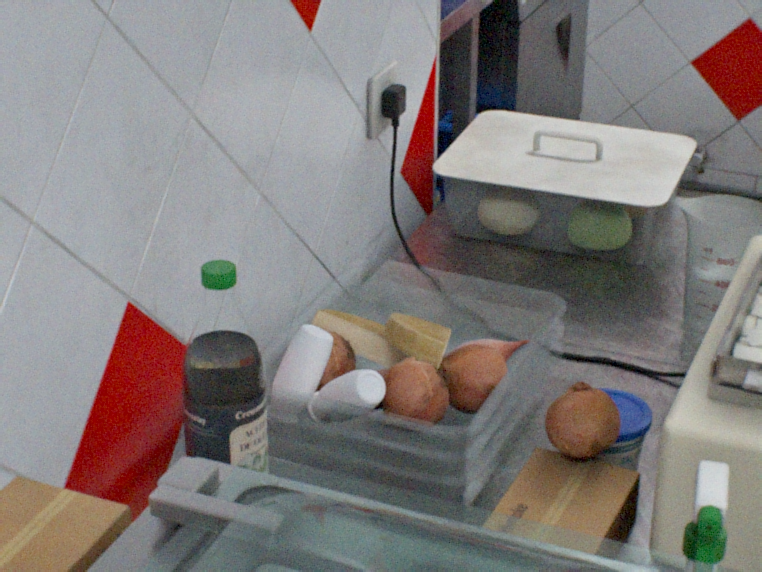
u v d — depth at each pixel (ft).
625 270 6.784
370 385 5.017
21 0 4.140
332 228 6.486
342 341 5.366
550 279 6.702
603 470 5.032
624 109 13.613
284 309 6.171
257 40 5.507
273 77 5.686
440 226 7.183
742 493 4.450
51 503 4.060
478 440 5.553
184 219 5.240
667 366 6.034
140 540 3.647
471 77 10.644
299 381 5.153
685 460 4.479
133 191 4.886
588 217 6.876
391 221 7.138
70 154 4.505
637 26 13.246
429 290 6.603
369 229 6.892
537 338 6.230
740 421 4.459
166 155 5.042
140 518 3.725
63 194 4.510
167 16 4.883
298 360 5.142
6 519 3.995
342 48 6.235
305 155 6.087
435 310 6.440
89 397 4.863
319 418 5.229
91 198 4.659
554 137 7.068
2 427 4.432
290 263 6.143
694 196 13.698
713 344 4.867
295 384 5.156
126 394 5.084
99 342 4.859
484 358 5.228
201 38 5.118
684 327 6.319
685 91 13.322
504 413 5.718
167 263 5.184
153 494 3.645
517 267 6.805
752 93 13.095
